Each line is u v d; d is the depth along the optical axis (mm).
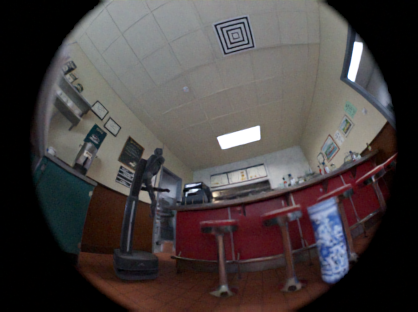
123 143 1960
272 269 803
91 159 1076
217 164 4372
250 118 2746
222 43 1460
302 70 1725
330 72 1337
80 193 676
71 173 634
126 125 2108
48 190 378
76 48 852
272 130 3096
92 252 738
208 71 1847
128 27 1021
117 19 856
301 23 1026
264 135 3248
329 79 1441
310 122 2652
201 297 464
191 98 2260
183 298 434
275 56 1590
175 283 658
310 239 835
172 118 2618
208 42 1441
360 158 863
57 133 771
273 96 2261
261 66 1765
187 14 1064
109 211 1300
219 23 1202
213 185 4024
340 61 997
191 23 1184
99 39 990
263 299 359
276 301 302
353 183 896
